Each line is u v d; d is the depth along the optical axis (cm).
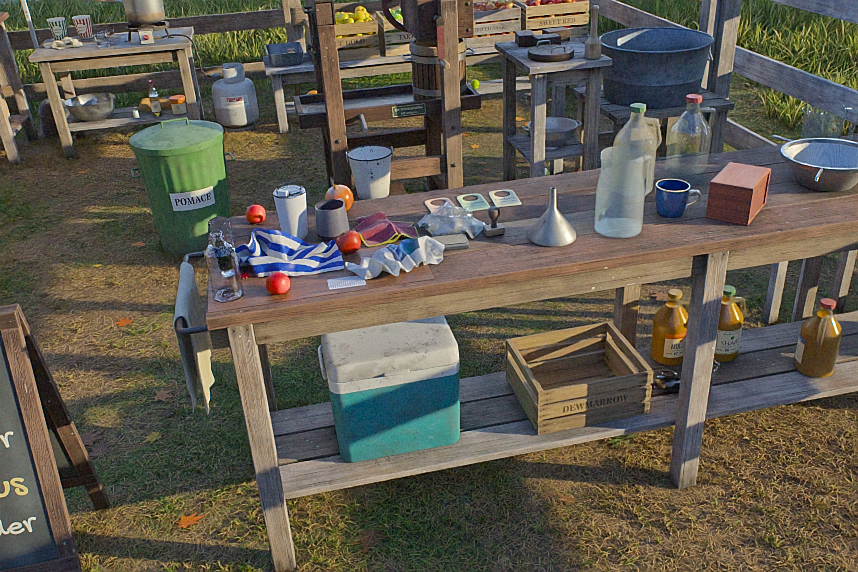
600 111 431.1
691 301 222.1
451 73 385.5
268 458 209.0
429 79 401.9
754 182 210.0
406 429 232.0
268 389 253.8
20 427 202.3
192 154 381.4
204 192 393.1
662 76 411.2
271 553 224.7
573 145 437.7
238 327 189.4
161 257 407.6
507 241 210.7
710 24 500.1
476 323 336.0
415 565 227.1
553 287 205.5
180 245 404.0
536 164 417.7
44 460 205.2
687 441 239.9
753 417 276.2
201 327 192.5
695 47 441.7
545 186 242.5
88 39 552.7
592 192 236.7
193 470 266.1
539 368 265.9
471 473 258.5
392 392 224.4
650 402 251.7
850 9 377.0
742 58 465.1
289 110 582.5
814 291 295.9
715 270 212.5
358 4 673.5
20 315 198.1
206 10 967.7
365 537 237.1
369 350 223.4
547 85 400.5
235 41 823.4
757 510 239.6
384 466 231.9
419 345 224.3
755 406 248.6
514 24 580.2
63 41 532.4
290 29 588.1
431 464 231.6
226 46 804.6
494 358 314.5
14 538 209.3
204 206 396.1
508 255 203.7
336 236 213.9
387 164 380.2
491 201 234.5
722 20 428.9
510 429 243.5
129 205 470.2
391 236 213.1
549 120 445.2
